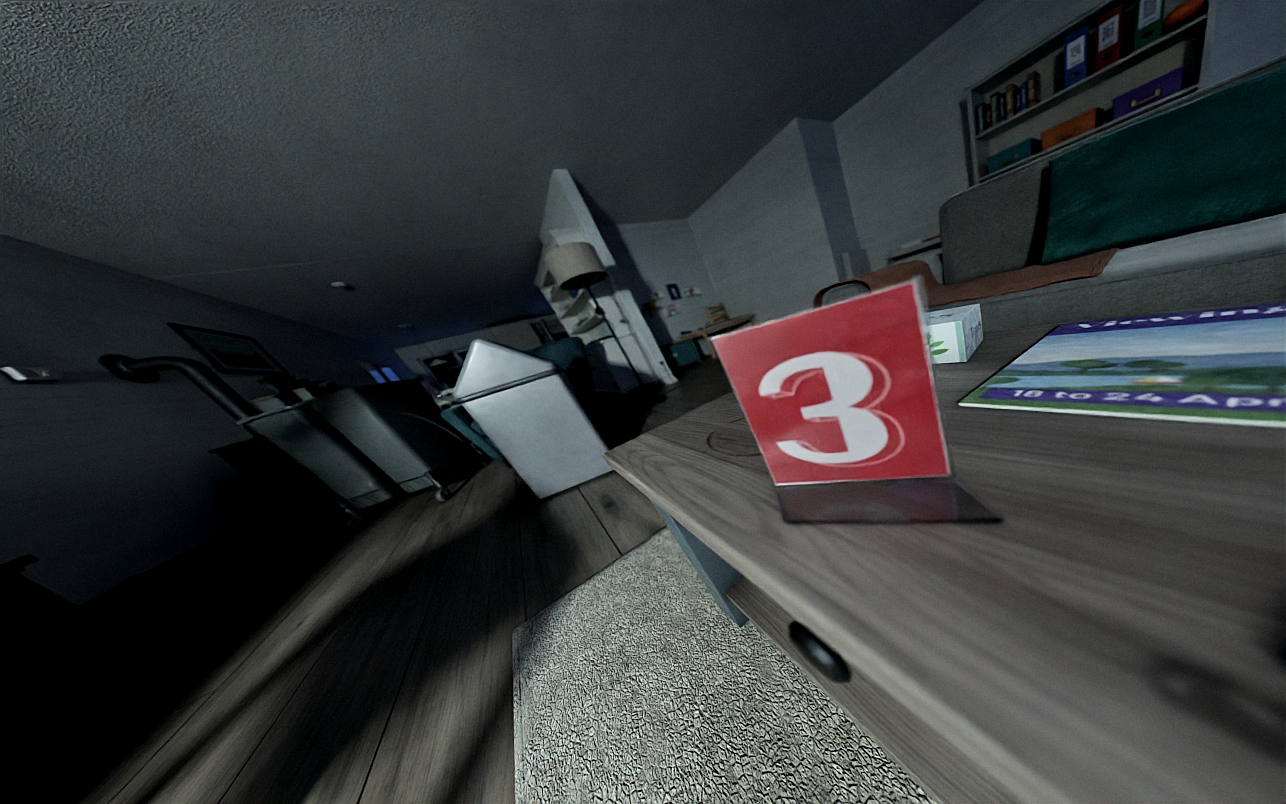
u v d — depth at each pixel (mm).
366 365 4377
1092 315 542
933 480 166
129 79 1042
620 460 342
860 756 287
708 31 1516
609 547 726
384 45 1167
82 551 1034
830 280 3023
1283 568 89
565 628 528
